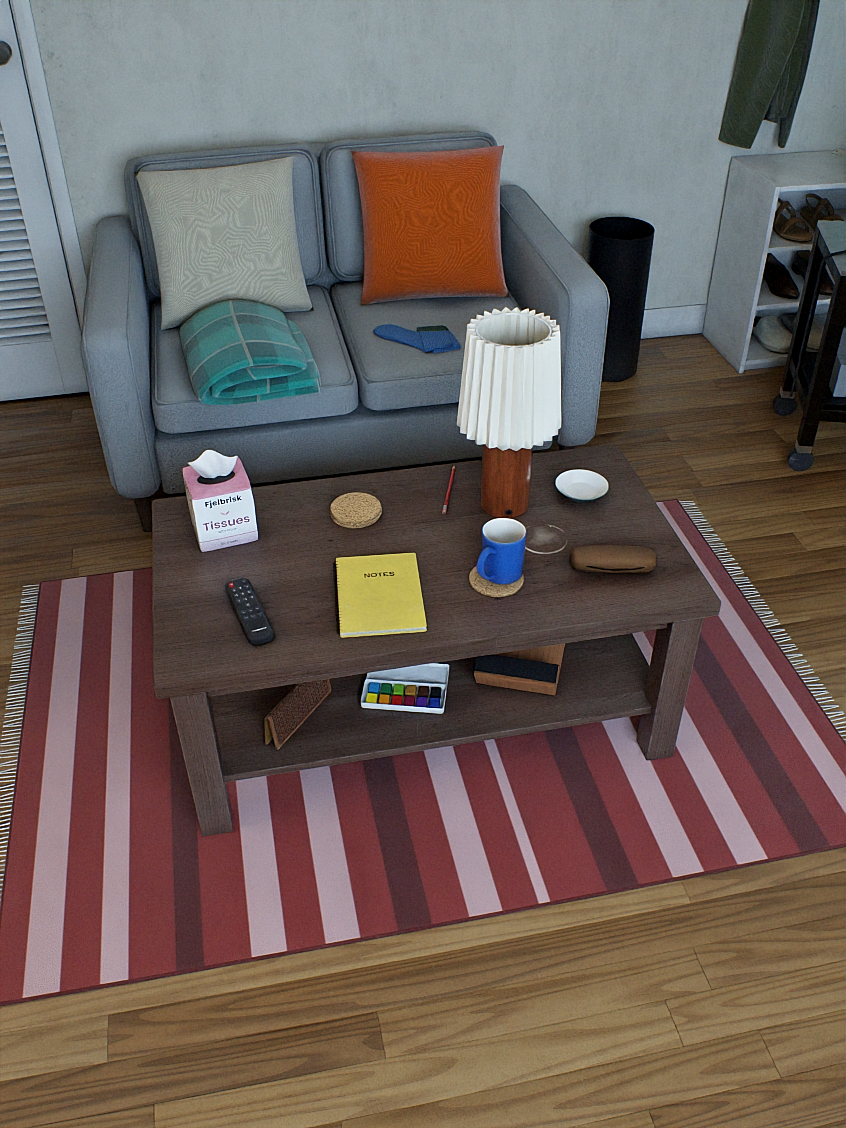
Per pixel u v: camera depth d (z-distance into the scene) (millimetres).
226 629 1803
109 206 2991
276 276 2711
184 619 1824
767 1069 1626
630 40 3002
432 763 2121
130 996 1731
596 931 1824
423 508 2082
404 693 2080
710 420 3191
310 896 1877
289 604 1854
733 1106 1581
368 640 1779
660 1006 1712
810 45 2936
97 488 2922
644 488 2133
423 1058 1647
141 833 1987
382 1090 1607
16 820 2011
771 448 3064
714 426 3163
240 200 2626
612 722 2206
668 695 2006
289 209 2692
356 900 1870
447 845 1963
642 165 3246
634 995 1728
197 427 2511
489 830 1989
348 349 2729
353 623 1796
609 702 2059
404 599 1845
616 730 2188
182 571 1930
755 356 3424
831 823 1993
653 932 1821
